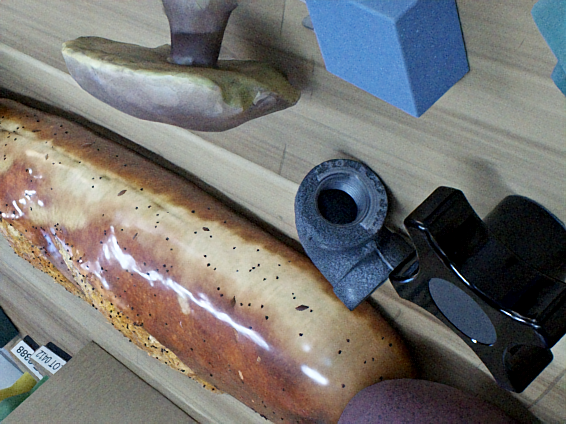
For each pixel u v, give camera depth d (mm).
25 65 511
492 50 243
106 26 406
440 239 261
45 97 521
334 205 341
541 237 266
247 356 391
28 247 488
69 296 799
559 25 55
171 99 287
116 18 394
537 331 250
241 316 391
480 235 263
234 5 304
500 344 268
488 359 278
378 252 327
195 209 422
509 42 237
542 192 265
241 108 292
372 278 327
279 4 301
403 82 246
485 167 277
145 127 446
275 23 310
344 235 320
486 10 235
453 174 291
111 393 801
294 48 311
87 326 830
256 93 295
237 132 380
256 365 389
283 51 317
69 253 455
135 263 423
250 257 399
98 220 439
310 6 254
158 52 317
